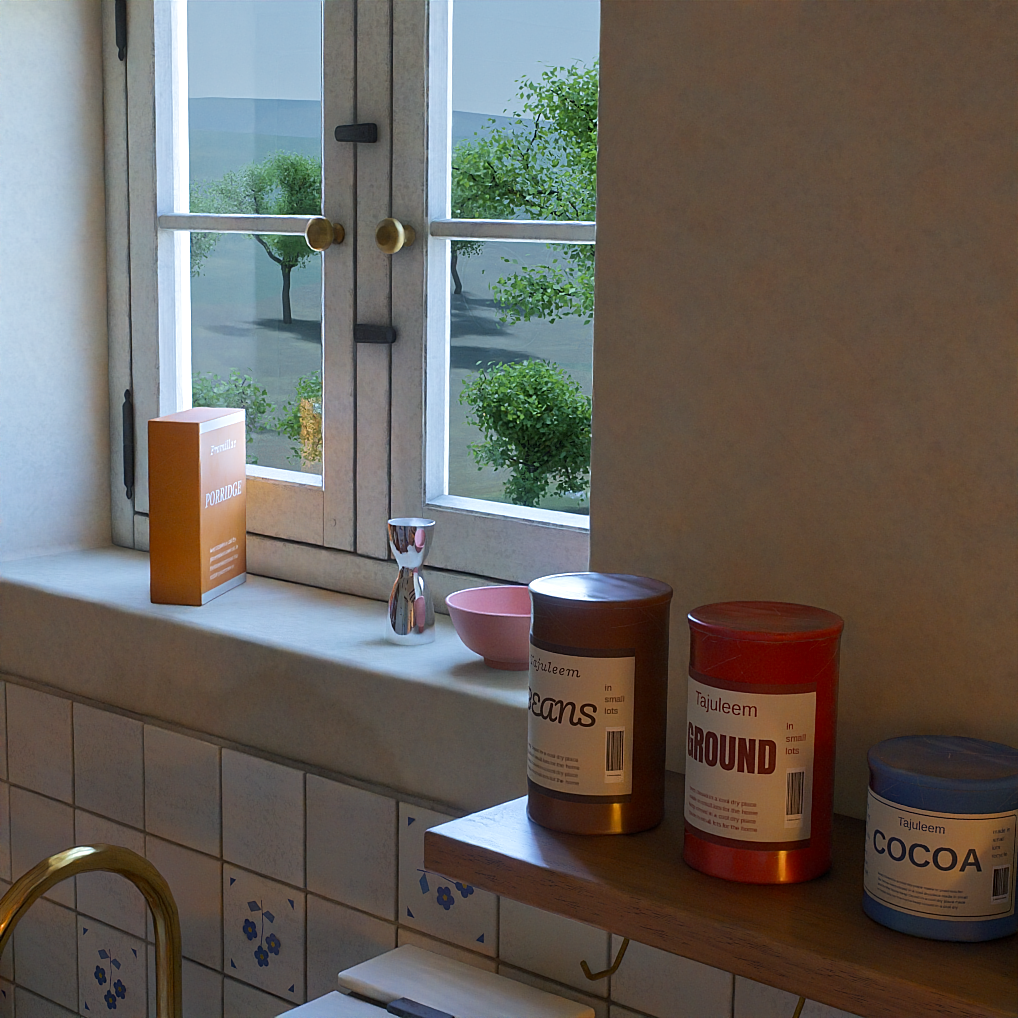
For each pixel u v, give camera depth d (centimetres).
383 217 170.6
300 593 179.8
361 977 136.8
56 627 180.4
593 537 135.0
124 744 173.2
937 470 116.1
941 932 101.5
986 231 112.3
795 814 109.2
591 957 137.9
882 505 119.0
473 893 145.3
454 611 150.1
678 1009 133.0
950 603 116.6
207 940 168.1
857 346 118.9
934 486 116.4
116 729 173.8
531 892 113.0
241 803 162.8
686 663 130.7
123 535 201.6
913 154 114.9
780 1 119.9
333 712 155.5
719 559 127.8
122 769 173.8
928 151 114.2
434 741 148.0
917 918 102.0
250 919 163.7
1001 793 100.4
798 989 100.8
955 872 100.8
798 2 119.1
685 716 131.2
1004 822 100.9
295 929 159.9
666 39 126.1
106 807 176.2
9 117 188.0
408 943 150.6
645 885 109.4
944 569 116.6
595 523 134.7
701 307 126.6
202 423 171.4
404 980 136.4
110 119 195.3
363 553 177.2
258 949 163.4
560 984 140.8
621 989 136.3
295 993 160.8
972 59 111.7
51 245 193.5
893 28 114.9
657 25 126.4
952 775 101.3
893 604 119.2
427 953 141.4
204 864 167.2
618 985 136.5
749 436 125.1
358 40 170.3
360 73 170.6
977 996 94.6
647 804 118.8
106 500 202.3
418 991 134.5
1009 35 110.0
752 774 108.7
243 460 182.4
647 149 128.1
